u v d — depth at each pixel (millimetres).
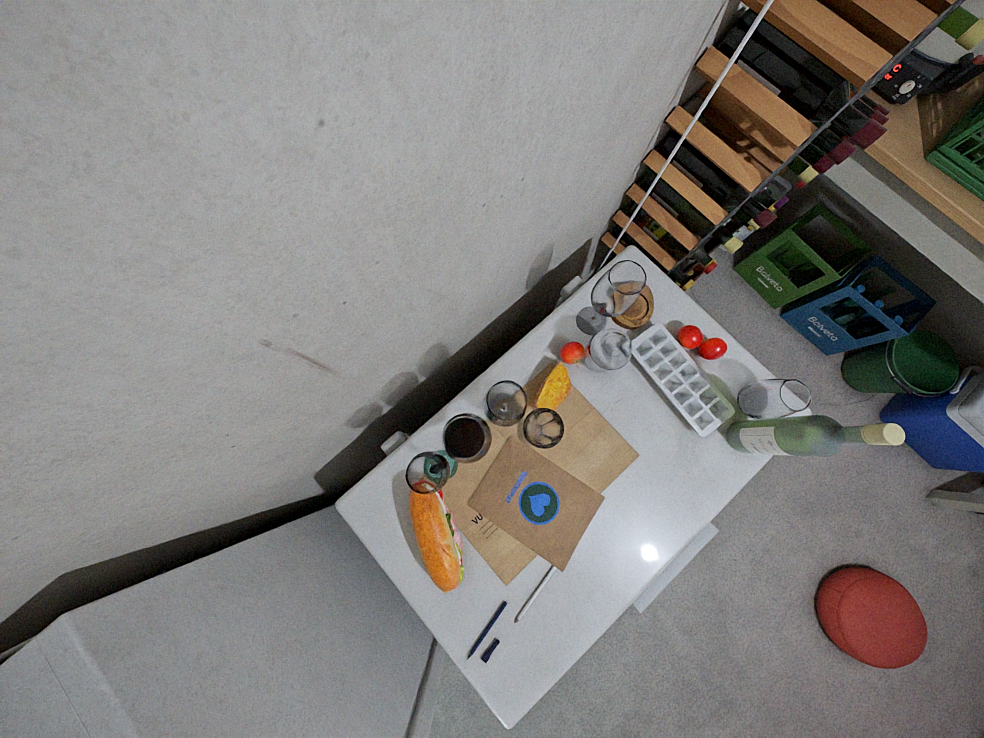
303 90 220
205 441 444
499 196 485
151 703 393
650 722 1399
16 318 206
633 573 725
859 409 1623
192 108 189
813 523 1532
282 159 243
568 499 749
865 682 1416
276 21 186
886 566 1496
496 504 749
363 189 312
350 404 702
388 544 741
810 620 1461
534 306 1213
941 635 1444
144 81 169
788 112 548
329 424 706
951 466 1494
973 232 873
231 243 265
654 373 771
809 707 1402
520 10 283
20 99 148
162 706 399
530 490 753
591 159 603
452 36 260
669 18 439
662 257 961
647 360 808
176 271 252
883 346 1474
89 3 141
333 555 877
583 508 745
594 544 737
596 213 873
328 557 855
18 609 438
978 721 1384
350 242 352
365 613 816
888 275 1418
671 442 774
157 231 223
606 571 727
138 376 298
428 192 376
